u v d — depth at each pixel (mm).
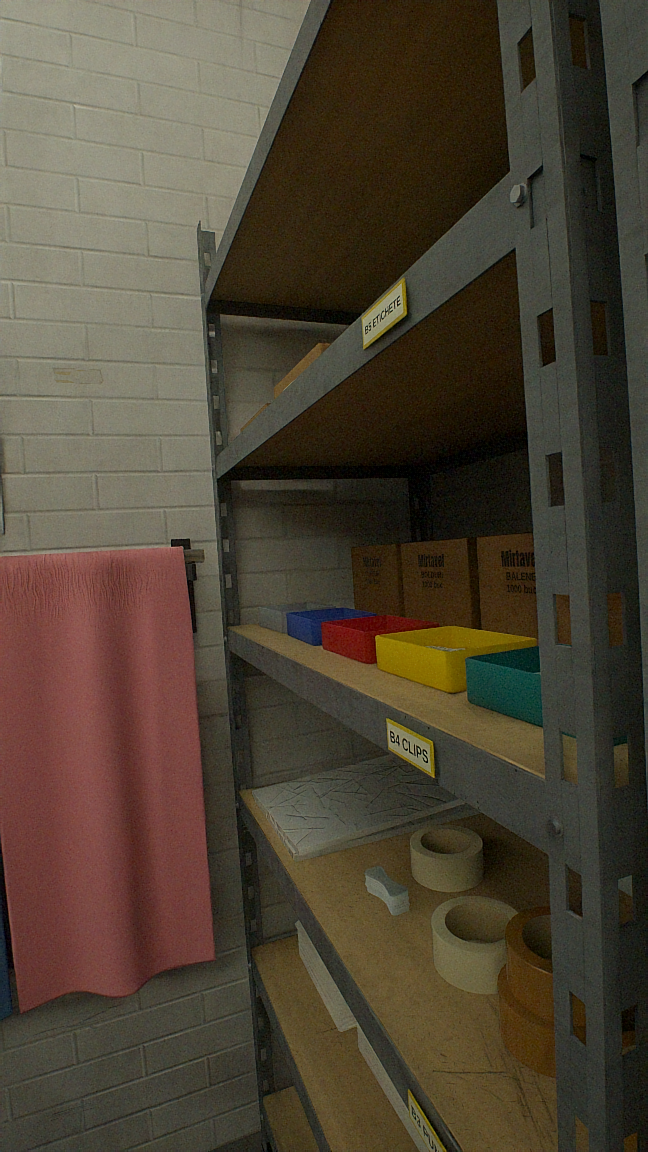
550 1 282
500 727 434
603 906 295
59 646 982
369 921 758
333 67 634
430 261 404
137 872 1008
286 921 1306
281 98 666
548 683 321
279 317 1253
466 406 817
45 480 1126
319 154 778
